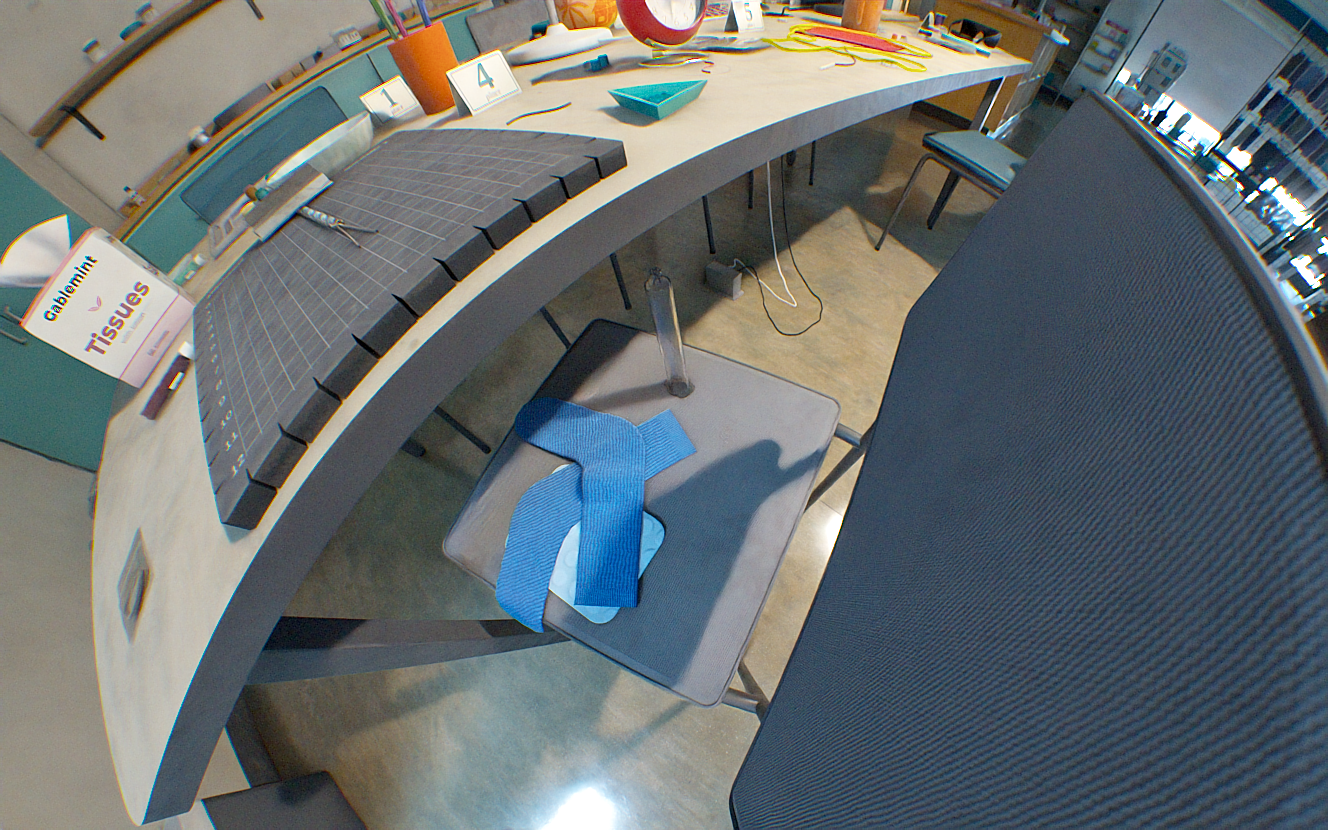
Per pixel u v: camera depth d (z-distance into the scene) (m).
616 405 0.417
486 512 0.374
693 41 0.278
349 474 0.115
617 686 0.738
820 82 0.225
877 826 0.069
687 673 0.329
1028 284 0.103
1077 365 0.071
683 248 1.173
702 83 0.186
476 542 0.363
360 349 0.104
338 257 0.125
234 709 0.579
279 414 0.092
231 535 0.089
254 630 0.094
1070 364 0.074
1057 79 2.955
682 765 0.688
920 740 0.073
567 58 0.288
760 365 0.999
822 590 0.188
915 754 0.072
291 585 0.107
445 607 0.776
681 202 0.179
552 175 0.134
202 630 0.075
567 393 0.423
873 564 0.145
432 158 0.159
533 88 0.236
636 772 0.680
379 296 0.110
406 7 0.586
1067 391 0.073
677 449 0.394
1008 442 0.091
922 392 0.170
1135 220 0.056
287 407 0.093
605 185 0.149
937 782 0.062
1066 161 0.091
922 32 0.456
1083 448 0.063
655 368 0.434
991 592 0.076
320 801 0.521
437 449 0.912
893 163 1.496
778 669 0.756
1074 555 0.057
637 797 0.662
